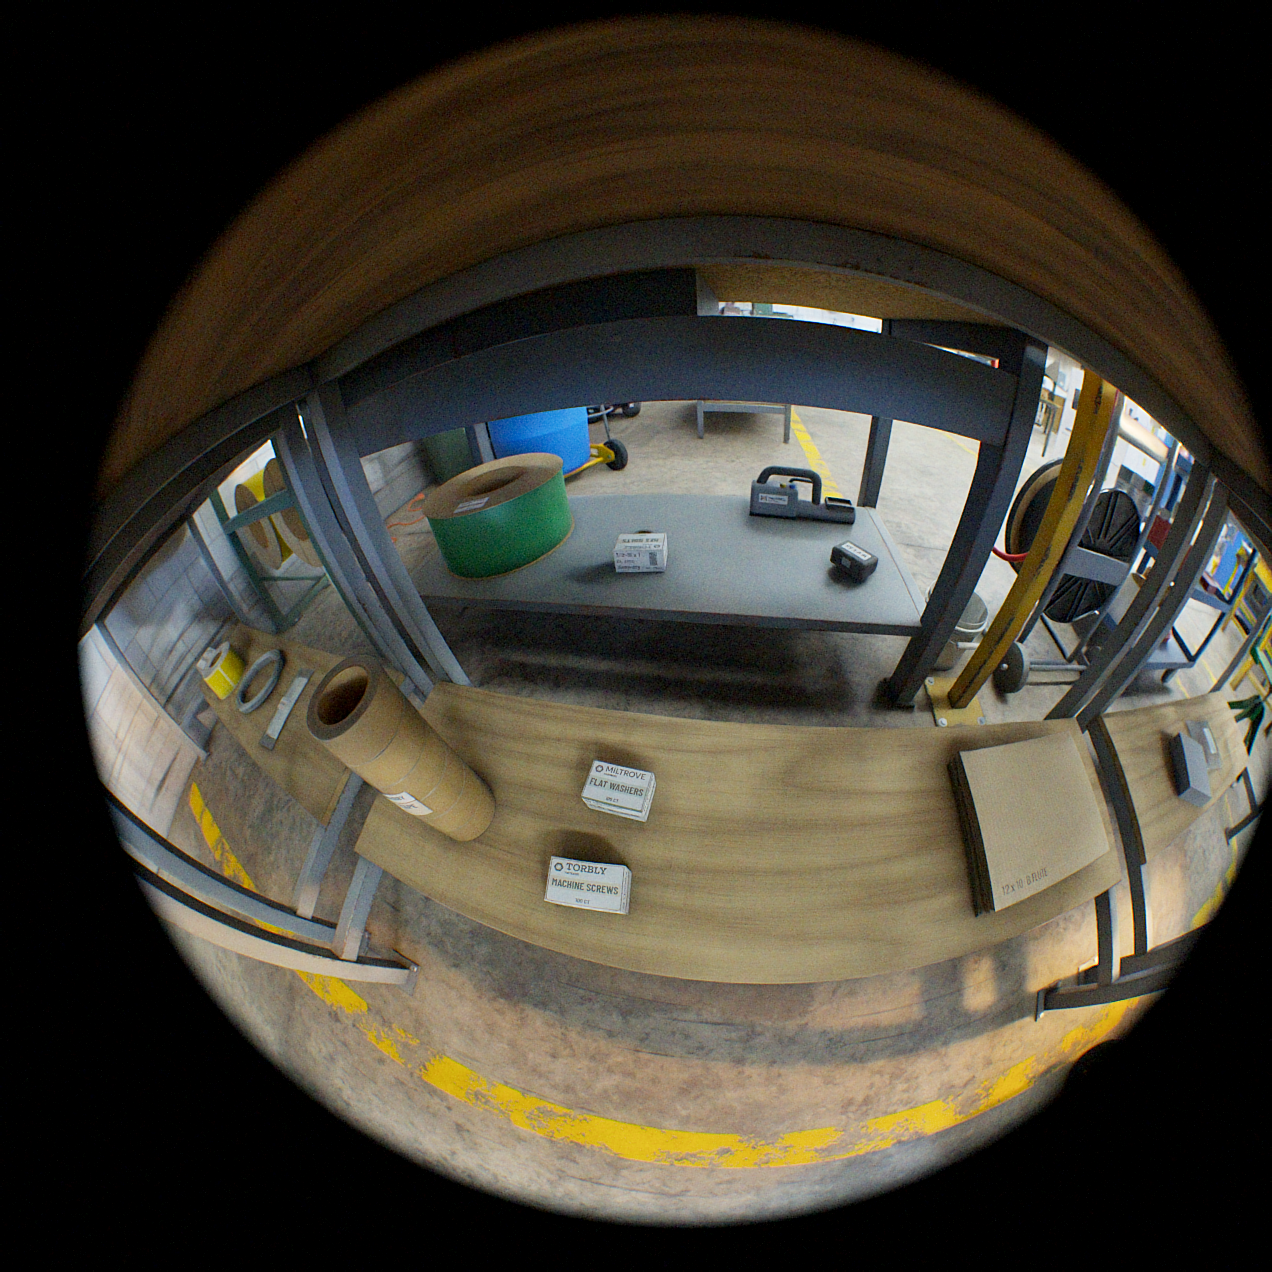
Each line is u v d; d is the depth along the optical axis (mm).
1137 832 249
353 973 229
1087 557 568
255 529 801
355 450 359
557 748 545
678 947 331
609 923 353
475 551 831
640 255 197
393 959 360
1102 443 291
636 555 837
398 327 227
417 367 473
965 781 417
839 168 75
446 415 481
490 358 417
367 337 227
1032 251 72
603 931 345
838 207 124
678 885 393
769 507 1024
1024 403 329
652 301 407
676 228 178
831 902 358
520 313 420
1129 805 301
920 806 436
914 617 724
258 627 984
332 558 464
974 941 262
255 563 941
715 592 804
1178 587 249
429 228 95
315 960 175
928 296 311
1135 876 200
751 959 314
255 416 178
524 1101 193
